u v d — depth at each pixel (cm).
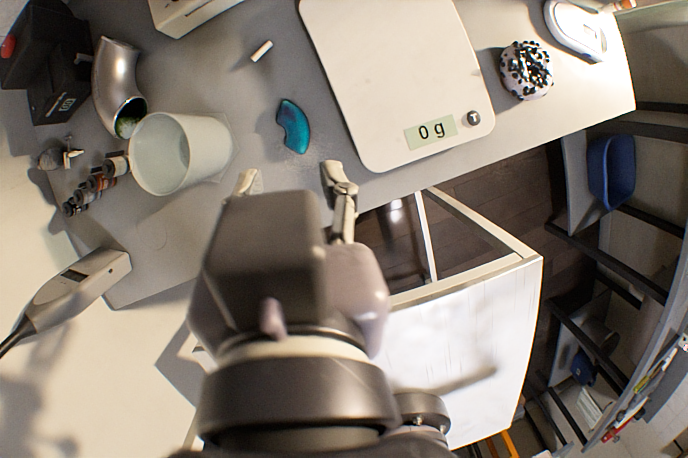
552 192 120.2
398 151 27.4
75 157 26.8
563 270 138.2
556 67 25.1
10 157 19.8
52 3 12.2
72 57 17.8
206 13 21.1
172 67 24.5
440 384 39.5
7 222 18.7
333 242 9.9
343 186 12.7
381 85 25.0
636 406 67.3
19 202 21.6
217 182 29.6
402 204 120.6
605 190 82.0
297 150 28.0
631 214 92.6
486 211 122.8
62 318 18.5
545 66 22.6
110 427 24.3
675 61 37.0
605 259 80.5
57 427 15.3
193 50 24.0
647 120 67.5
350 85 25.0
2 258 16.8
